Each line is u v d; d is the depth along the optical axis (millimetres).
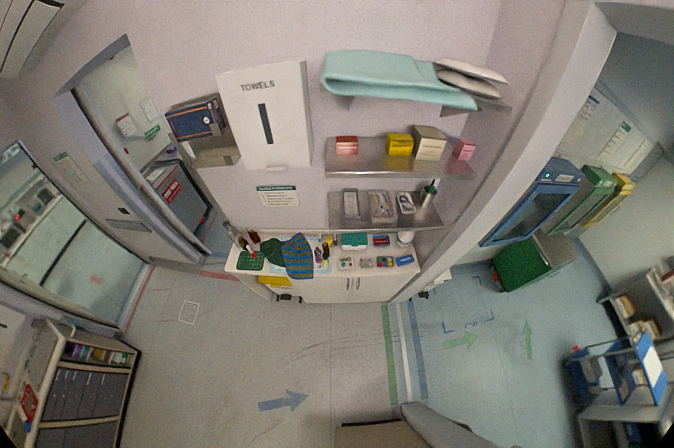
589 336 767
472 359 1077
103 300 1213
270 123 484
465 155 533
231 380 1017
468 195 600
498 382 862
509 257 1399
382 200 800
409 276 998
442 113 551
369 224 717
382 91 272
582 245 1585
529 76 271
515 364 925
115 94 1076
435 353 1183
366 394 1001
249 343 1276
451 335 1274
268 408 893
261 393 977
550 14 148
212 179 790
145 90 1472
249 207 948
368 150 576
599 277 1178
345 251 1030
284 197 886
